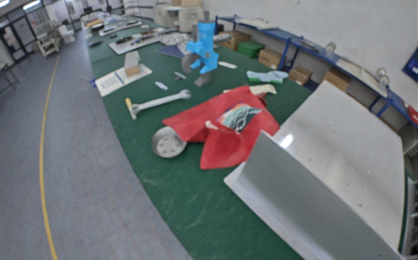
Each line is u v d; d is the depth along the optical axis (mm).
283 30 2057
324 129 371
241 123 489
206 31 493
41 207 848
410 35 744
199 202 361
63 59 3060
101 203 997
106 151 1313
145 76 726
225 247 293
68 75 2363
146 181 387
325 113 416
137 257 787
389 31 938
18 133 1344
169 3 3892
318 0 1425
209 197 370
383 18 917
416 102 984
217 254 282
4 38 3056
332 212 170
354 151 324
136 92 637
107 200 1020
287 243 293
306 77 1891
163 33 1174
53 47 3632
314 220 211
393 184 250
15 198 809
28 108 1710
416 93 950
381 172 278
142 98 610
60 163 1165
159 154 406
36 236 676
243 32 2620
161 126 514
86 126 1501
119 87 664
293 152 320
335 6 1306
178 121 484
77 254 702
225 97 572
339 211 158
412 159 1161
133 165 414
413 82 940
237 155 451
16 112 1641
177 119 496
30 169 1053
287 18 1945
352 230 147
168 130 474
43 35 2865
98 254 745
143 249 829
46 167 1108
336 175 280
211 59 584
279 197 266
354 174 280
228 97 573
